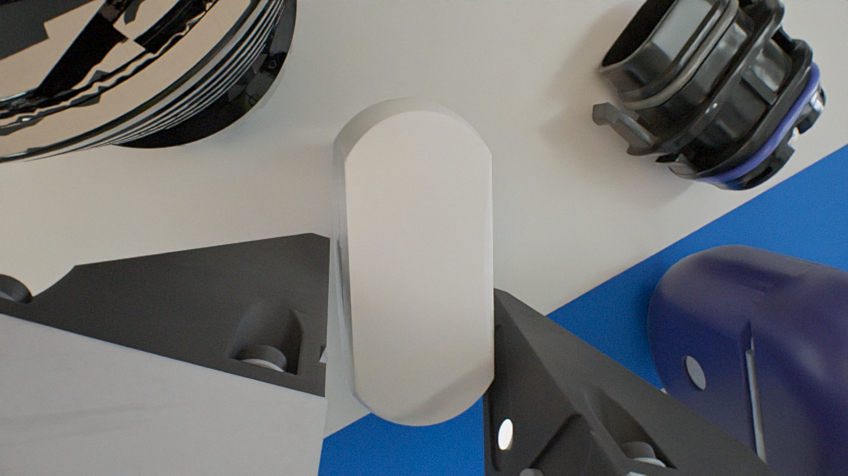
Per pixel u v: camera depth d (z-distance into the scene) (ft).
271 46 0.334
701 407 0.459
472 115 0.486
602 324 0.534
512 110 0.492
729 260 0.437
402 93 0.472
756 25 0.438
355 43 0.460
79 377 0.178
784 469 0.384
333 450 0.498
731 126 0.440
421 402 0.354
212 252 0.311
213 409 0.186
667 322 0.474
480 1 0.475
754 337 0.381
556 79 0.496
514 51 0.486
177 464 0.168
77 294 0.222
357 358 0.343
